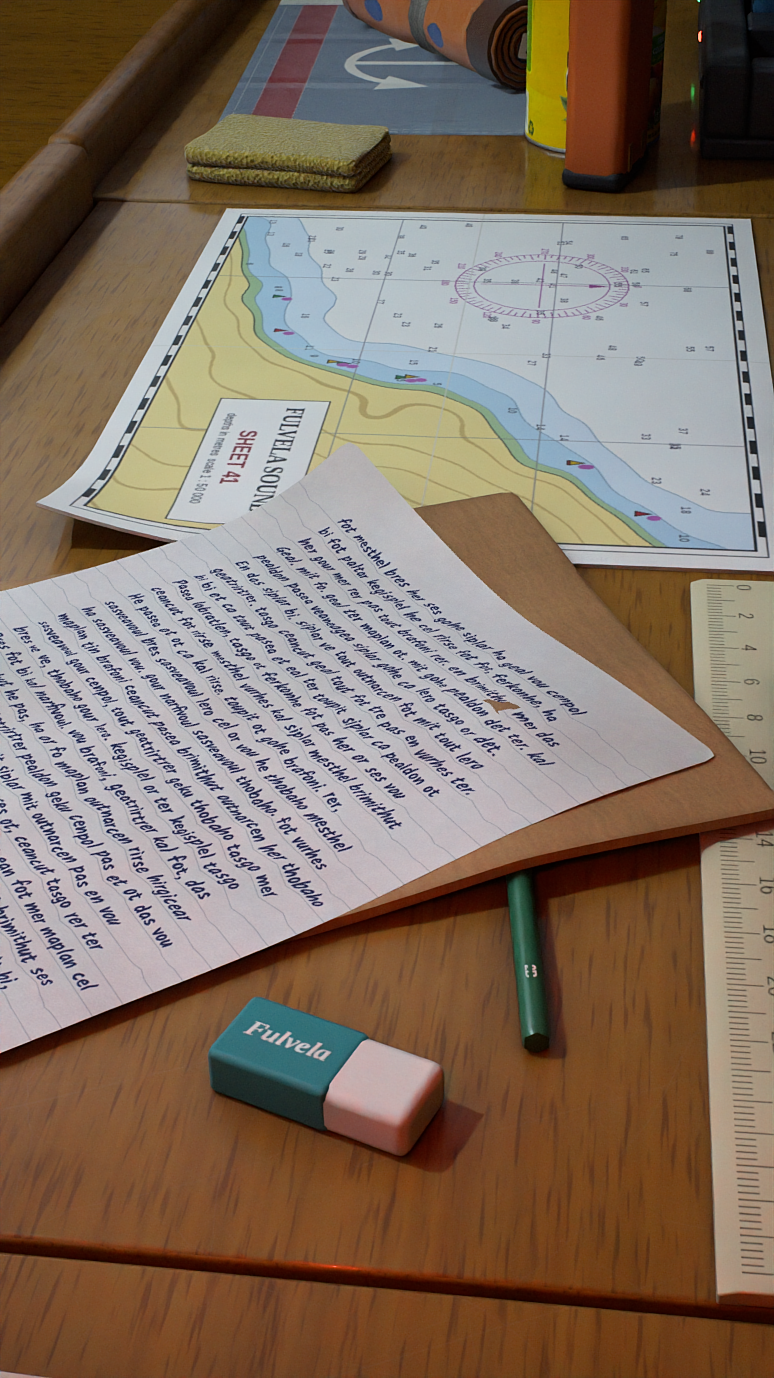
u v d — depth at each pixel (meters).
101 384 0.803
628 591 0.649
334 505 0.679
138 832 0.533
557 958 0.492
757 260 0.912
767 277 0.893
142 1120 0.447
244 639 0.620
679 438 0.744
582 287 0.880
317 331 0.842
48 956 0.490
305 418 0.766
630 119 0.987
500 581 0.648
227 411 0.773
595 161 0.990
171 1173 0.433
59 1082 0.457
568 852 0.513
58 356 0.829
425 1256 0.411
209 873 0.518
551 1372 0.386
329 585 0.648
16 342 0.843
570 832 0.519
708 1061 0.456
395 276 0.896
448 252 0.922
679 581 0.655
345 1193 0.427
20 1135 0.443
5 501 0.714
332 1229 0.418
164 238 0.952
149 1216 0.422
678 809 0.528
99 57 1.463
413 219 0.963
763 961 0.483
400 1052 0.446
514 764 0.546
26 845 0.529
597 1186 0.427
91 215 0.983
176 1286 0.406
